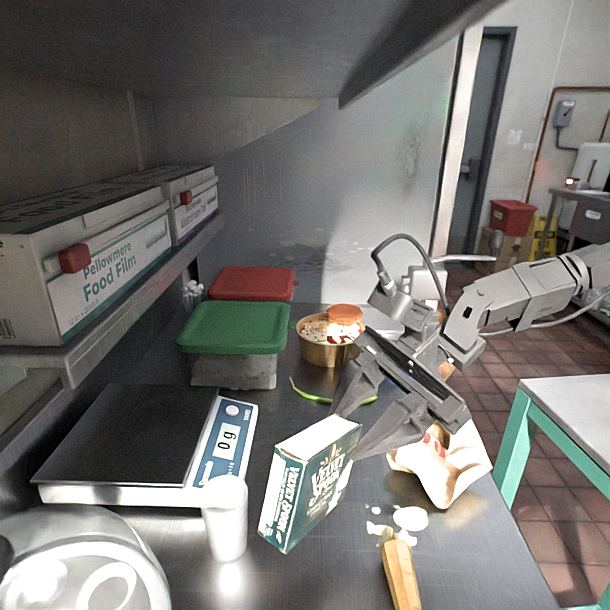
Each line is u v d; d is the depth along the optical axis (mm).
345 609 396
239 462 537
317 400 696
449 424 355
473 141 3752
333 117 1003
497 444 1837
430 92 974
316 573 427
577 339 2777
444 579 423
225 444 557
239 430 589
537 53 3375
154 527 475
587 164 3448
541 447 1822
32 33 300
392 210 1097
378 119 1002
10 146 487
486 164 3745
